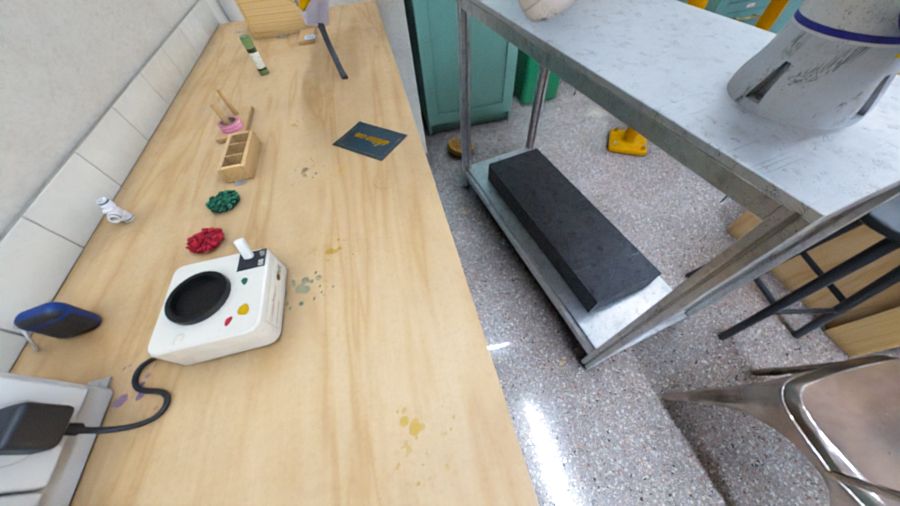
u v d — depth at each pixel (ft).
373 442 0.931
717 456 3.177
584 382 3.672
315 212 1.535
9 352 1.141
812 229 2.266
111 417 1.018
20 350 1.171
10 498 0.752
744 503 2.951
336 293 1.249
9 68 1.375
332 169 1.731
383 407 0.987
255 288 1.095
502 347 3.978
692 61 1.996
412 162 1.725
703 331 3.947
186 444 0.958
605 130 6.620
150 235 1.508
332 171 1.720
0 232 1.214
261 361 1.101
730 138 1.510
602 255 3.766
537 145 6.451
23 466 0.787
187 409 1.019
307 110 2.138
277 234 1.462
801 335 3.755
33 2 1.543
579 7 2.698
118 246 1.477
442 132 6.940
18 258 1.230
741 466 3.118
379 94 2.212
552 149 6.341
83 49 1.746
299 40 2.827
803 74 1.437
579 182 5.713
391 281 1.268
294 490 0.873
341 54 2.677
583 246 3.863
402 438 0.933
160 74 2.271
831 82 1.394
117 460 0.943
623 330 2.714
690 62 1.989
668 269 4.513
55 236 1.373
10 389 0.797
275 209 1.565
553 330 4.072
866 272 3.418
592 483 3.108
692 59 2.012
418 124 5.442
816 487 2.989
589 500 3.032
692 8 2.530
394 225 1.451
